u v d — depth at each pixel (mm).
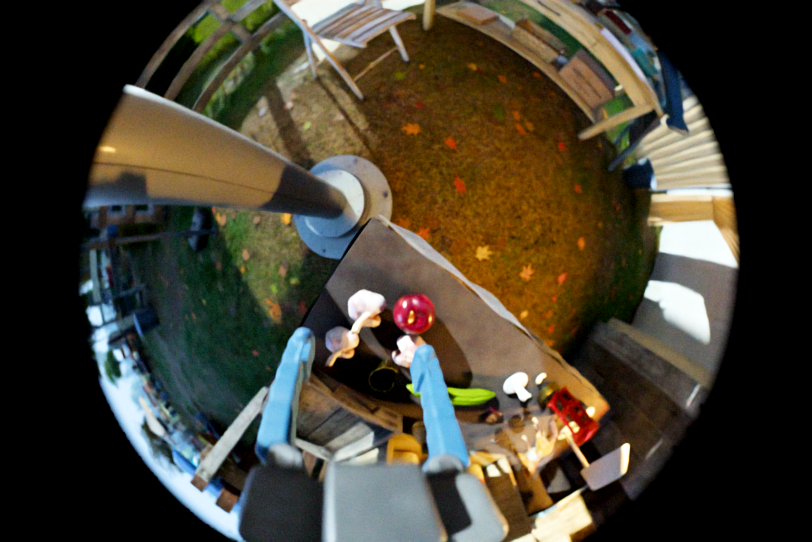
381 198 888
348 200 799
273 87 797
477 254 971
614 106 713
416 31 720
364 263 288
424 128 867
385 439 293
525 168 896
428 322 254
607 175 855
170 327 1158
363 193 802
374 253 285
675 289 537
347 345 267
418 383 140
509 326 302
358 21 368
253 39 507
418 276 290
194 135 102
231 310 1049
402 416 330
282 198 379
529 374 320
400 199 936
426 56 782
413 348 270
